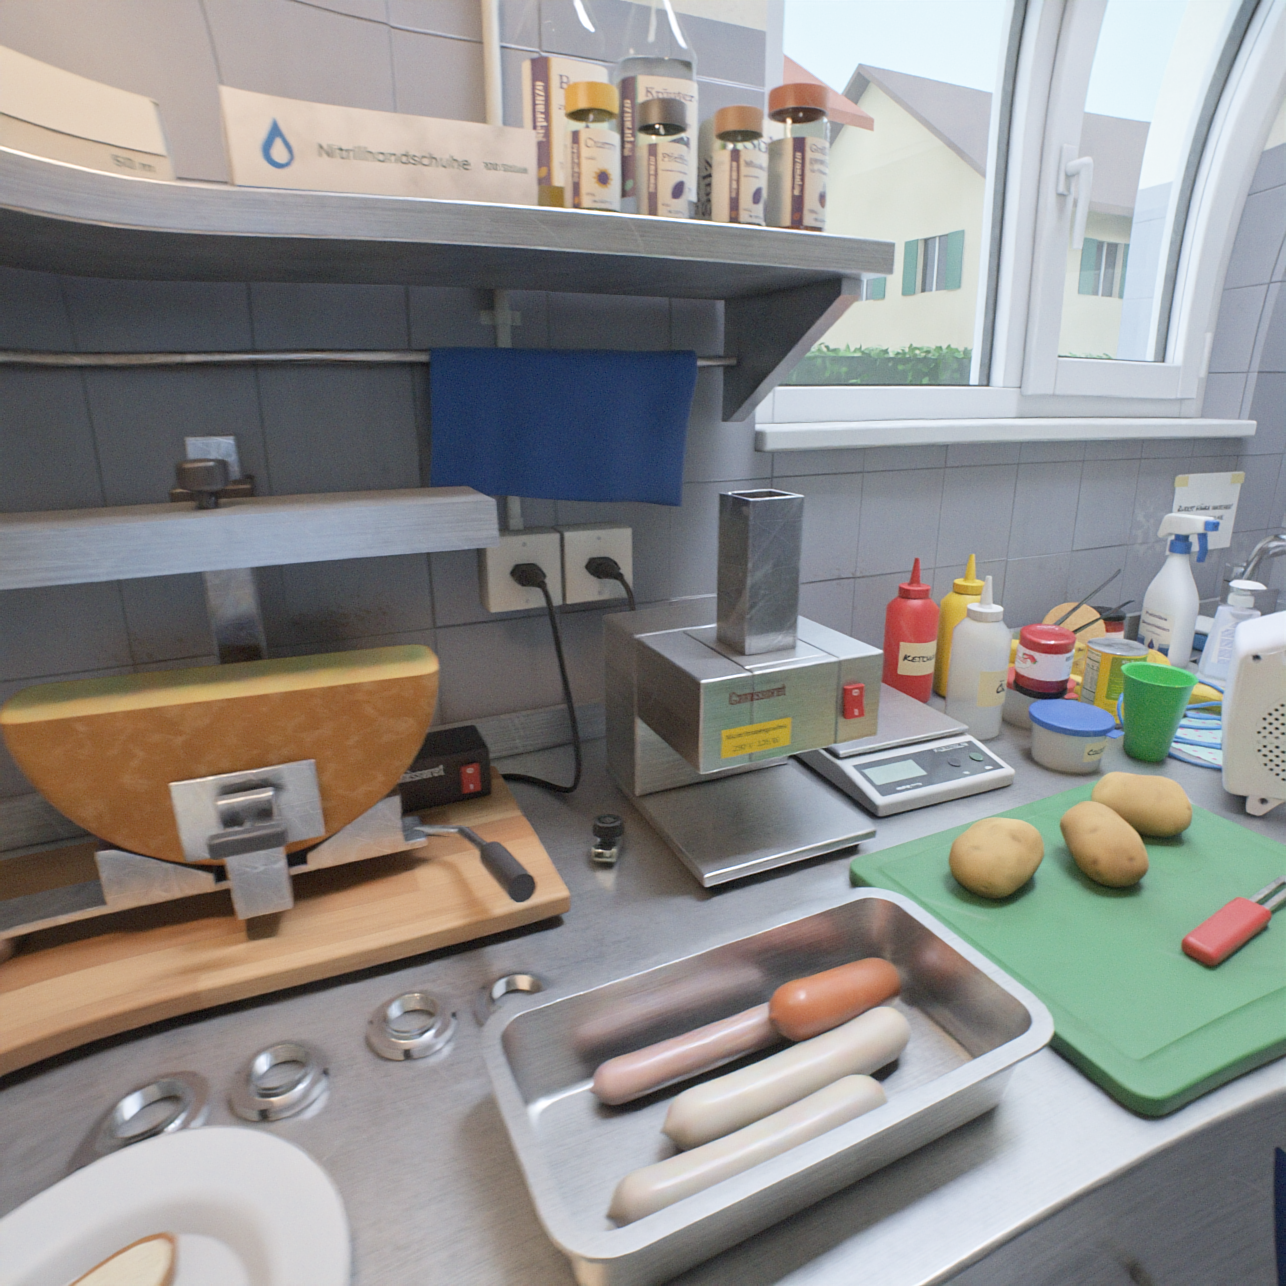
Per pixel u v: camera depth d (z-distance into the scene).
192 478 0.552
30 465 0.724
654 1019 0.533
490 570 0.888
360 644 0.896
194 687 0.586
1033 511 1.295
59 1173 0.466
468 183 0.605
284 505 0.584
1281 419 1.530
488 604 0.904
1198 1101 0.499
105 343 0.725
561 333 0.903
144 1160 0.444
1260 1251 0.550
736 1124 0.457
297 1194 0.421
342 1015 0.570
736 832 0.763
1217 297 1.494
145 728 0.555
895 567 1.201
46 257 0.608
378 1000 0.585
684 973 0.538
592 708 1.008
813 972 0.589
